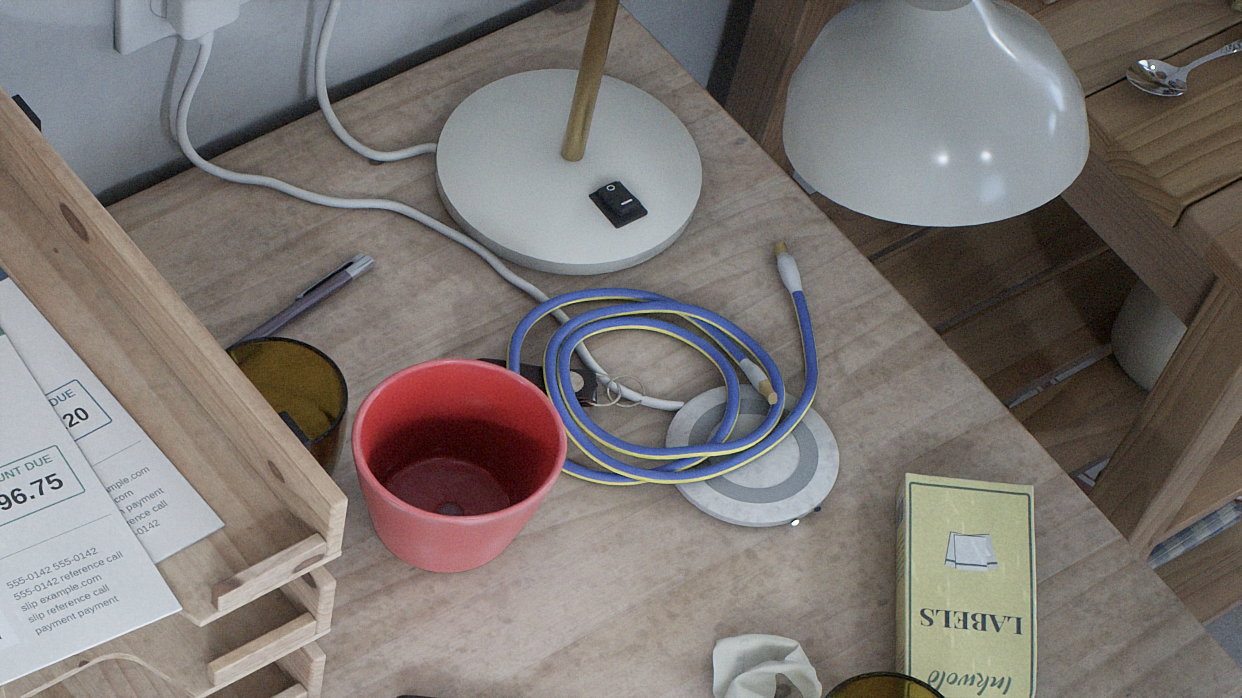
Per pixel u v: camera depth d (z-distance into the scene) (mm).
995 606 1684
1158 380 1858
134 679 1658
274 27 1762
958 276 2131
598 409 1756
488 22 1895
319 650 1608
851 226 2145
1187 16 1760
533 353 1771
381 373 1761
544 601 1700
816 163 1424
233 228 1801
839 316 1792
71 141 1750
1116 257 2146
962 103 1375
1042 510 1741
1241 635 2543
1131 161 1716
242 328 1770
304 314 1772
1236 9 1762
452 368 1657
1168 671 1698
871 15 1402
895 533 1729
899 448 1754
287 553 1469
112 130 1765
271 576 1470
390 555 1709
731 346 1769
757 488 1726
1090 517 1740
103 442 1509
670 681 1682
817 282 1802
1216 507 2066
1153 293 2022
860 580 1715
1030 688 1663
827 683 1686
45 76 1675
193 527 1491
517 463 1699
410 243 1801
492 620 1694
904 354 1783
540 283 1793
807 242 1815
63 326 1540
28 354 1530
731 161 1839
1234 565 2425
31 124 1528
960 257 2138
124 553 1480
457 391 1675
